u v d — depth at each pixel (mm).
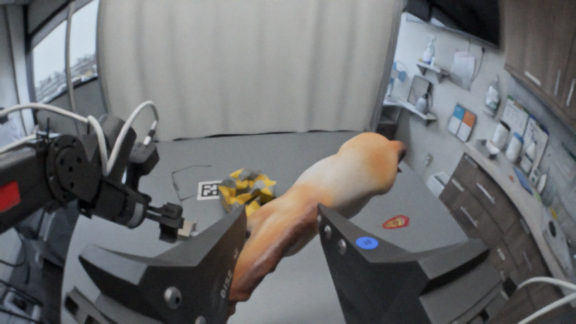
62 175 79
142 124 720
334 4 616
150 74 603
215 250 63
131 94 627
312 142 854
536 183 408
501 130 657
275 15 615
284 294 348
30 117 623
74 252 266
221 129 847
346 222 80
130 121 167
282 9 605
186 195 546
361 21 675
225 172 650
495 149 623
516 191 390
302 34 668
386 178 127
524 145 532
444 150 1307
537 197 330
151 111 691
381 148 136
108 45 459
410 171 735
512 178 449
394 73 1525
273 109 843
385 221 521
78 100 1148
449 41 1013
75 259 251
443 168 1329
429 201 592
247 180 569
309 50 706
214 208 521
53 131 1087
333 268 79
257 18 600
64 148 87
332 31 687
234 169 667
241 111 808
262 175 576
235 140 821
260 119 847
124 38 483
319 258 425
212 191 572
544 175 313
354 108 917
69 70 266
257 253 86
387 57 766
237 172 565
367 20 669
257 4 567
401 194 619
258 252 86
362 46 741
